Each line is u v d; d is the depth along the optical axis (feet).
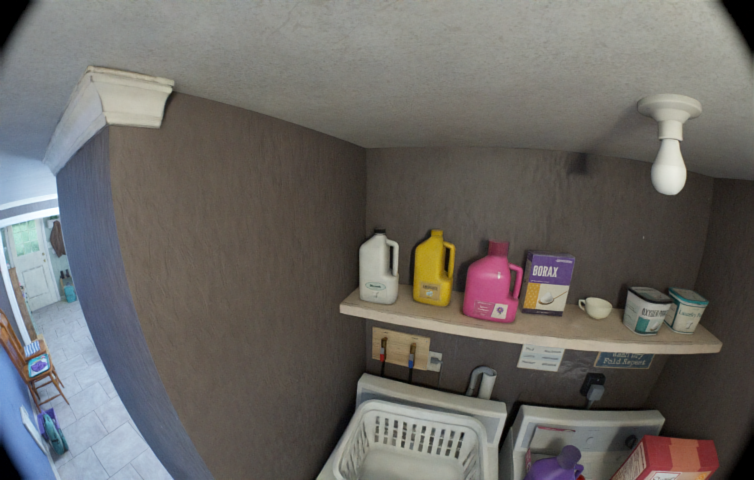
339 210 2.934
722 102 0.448
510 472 2.588
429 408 3.230
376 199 3.635
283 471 2.139
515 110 1.457
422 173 3.319
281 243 2.022
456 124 1.982
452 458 2.714
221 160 1.390
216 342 1.458
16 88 0.320
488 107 1.467
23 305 5.155
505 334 2.478
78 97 0.638
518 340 2.440
